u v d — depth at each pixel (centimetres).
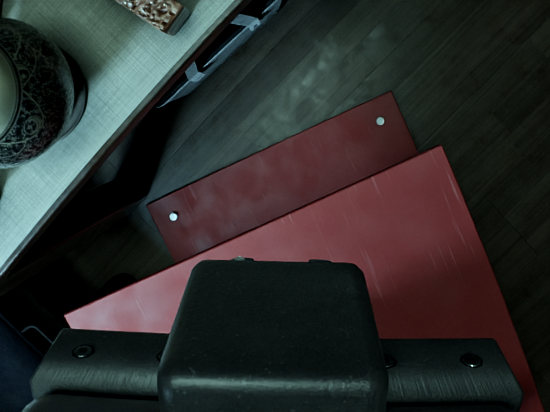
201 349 7.8
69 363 10.8
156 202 130.2
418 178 63.5
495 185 126.5
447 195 63.6
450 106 124.1
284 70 124.7
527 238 128.2
